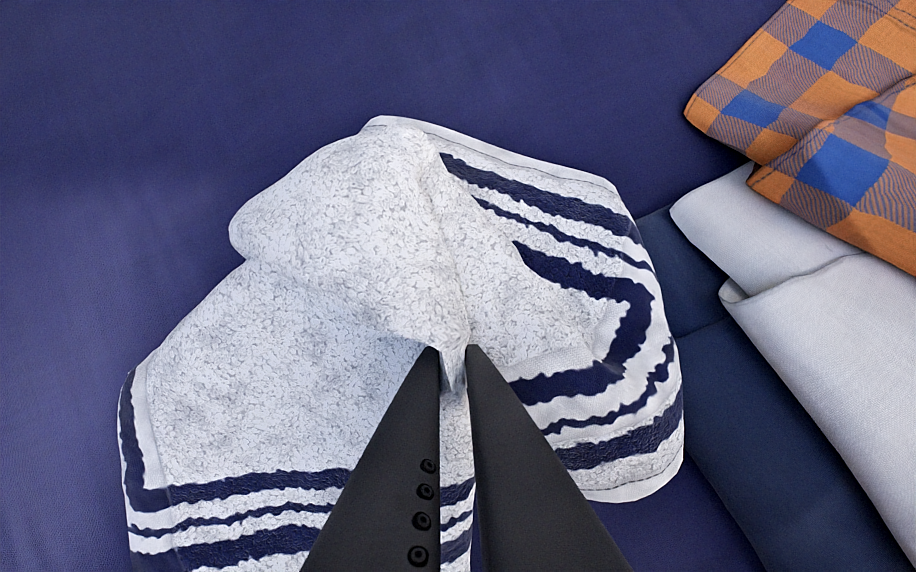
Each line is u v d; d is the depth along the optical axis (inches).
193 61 8.74
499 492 3.22
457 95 8.43
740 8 8.57
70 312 7.89
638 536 6.94
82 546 7.18
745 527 6.39
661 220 7.50
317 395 6.22
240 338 5.72
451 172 6.86
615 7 8.67
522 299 5.61
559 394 5.39
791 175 6.44
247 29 8.84
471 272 5.61
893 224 5.84
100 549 7.16
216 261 7.98
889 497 5.29
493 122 8.30
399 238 4.90
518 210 6.69
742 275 6.48
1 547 7.21
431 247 5.05
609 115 8.25
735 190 7.39
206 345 5.80
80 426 7.52
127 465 6.38
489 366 4.82
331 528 2.97
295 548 6.84
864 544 5.85
